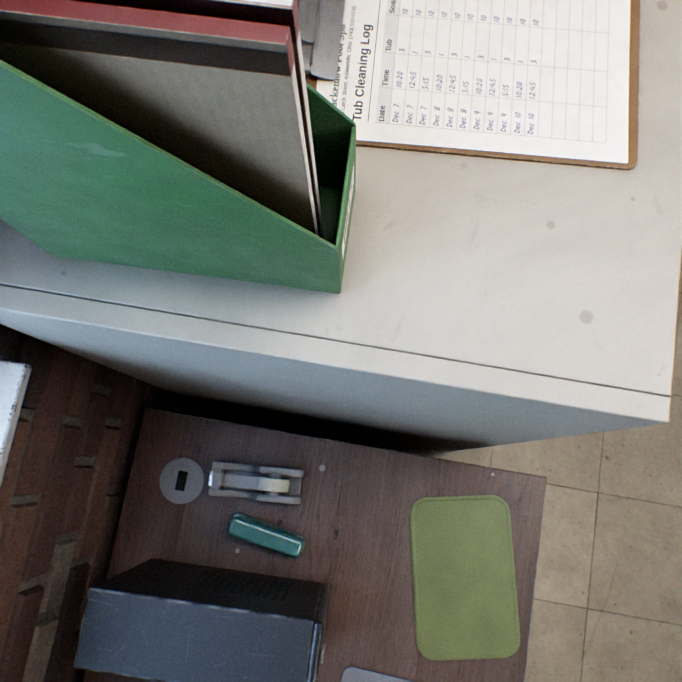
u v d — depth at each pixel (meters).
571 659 1.719
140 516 1.087
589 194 0.566
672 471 1.811
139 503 1.091
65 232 0.483
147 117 0.333
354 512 1.086
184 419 1.117
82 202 0.414
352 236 0.559
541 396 0.532
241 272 0.526
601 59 0.586
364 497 1.091
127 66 0.289
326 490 1.093
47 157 0.351
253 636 0.797
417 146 0.571
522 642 1.047
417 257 0.555
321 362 0.538
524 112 0.576
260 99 0.301
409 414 0.846
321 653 0.821
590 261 0.554
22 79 0.274
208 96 0.305
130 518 1.086
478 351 0.540
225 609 0.804
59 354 0.818
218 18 0.261
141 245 0.490
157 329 0.544
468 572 1.065
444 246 0.557
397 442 1.684
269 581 1.004
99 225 0.456
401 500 1.090
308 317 0.546
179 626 0.800
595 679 1.709
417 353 0.540
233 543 1.078
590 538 1.777
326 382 0.657
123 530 1.082
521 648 1.045
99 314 0.547
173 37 0.264
